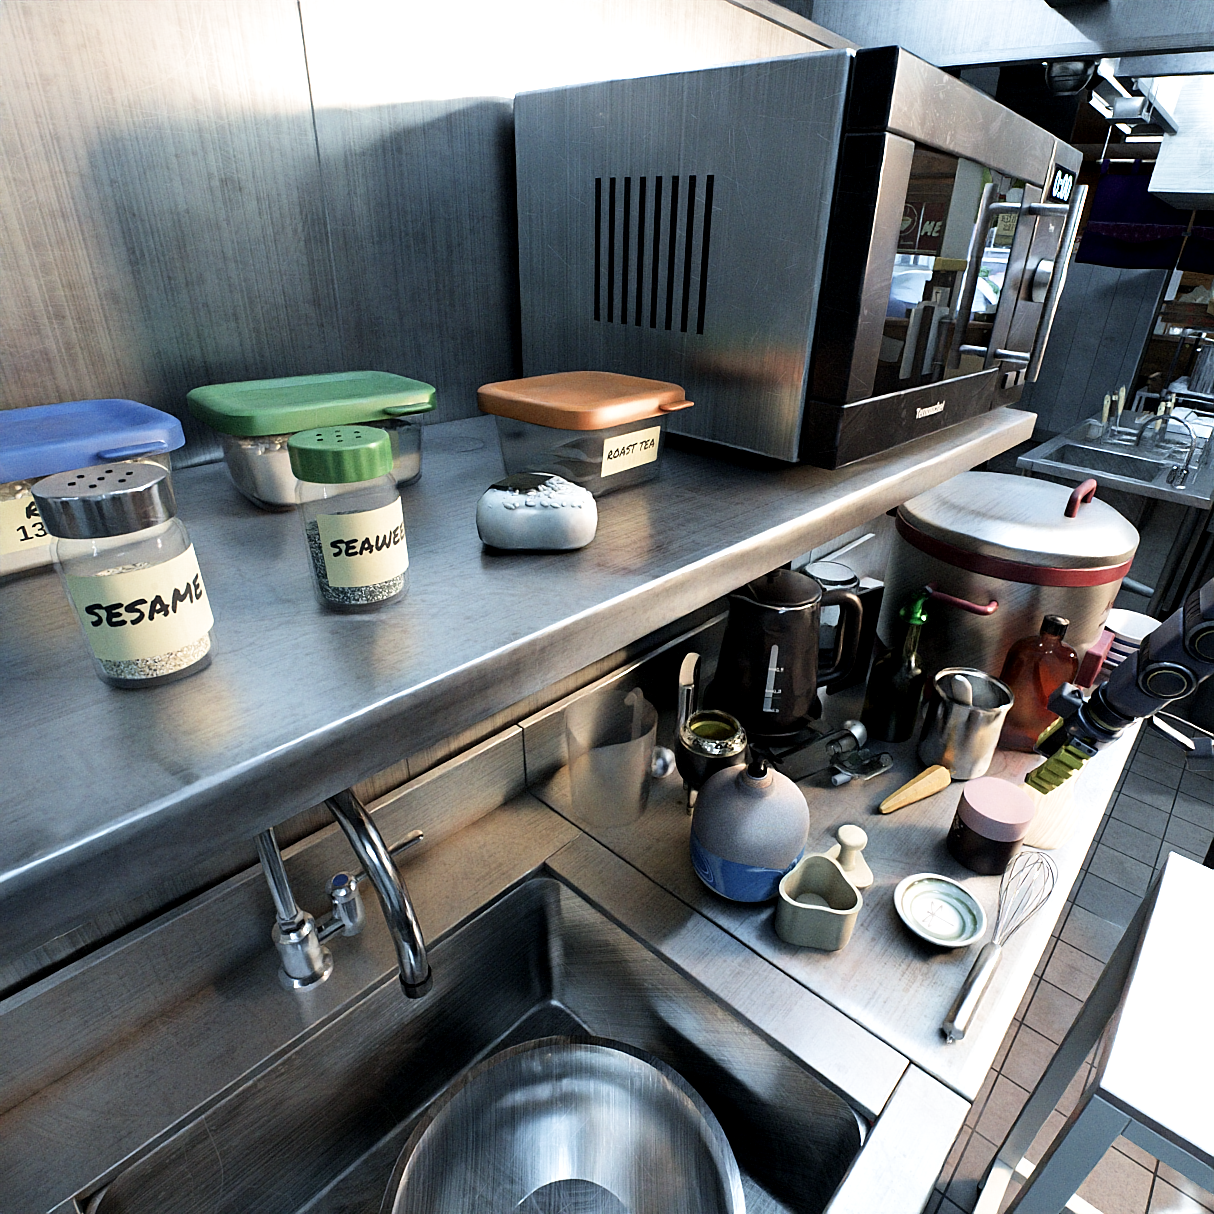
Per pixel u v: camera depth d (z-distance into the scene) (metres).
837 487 0.527
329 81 0.491
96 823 0.203
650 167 0.523
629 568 0.380
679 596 0.388
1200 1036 0.648
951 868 0.834
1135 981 0.700
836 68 0.416
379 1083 0.734
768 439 0.538
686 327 0.551
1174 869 0.836
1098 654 1.055
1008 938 0.721
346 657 0.290
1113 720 0.645
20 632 0.295
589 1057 0.760
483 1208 0.701
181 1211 0.588
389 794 0.762
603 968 0.816
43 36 0.377
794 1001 0.677
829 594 1.010
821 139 0.437
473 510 0.449
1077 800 0.948
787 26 0.817
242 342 0.512
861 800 0.934
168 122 0.434
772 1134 0.703
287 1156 0.666
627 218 0.551
